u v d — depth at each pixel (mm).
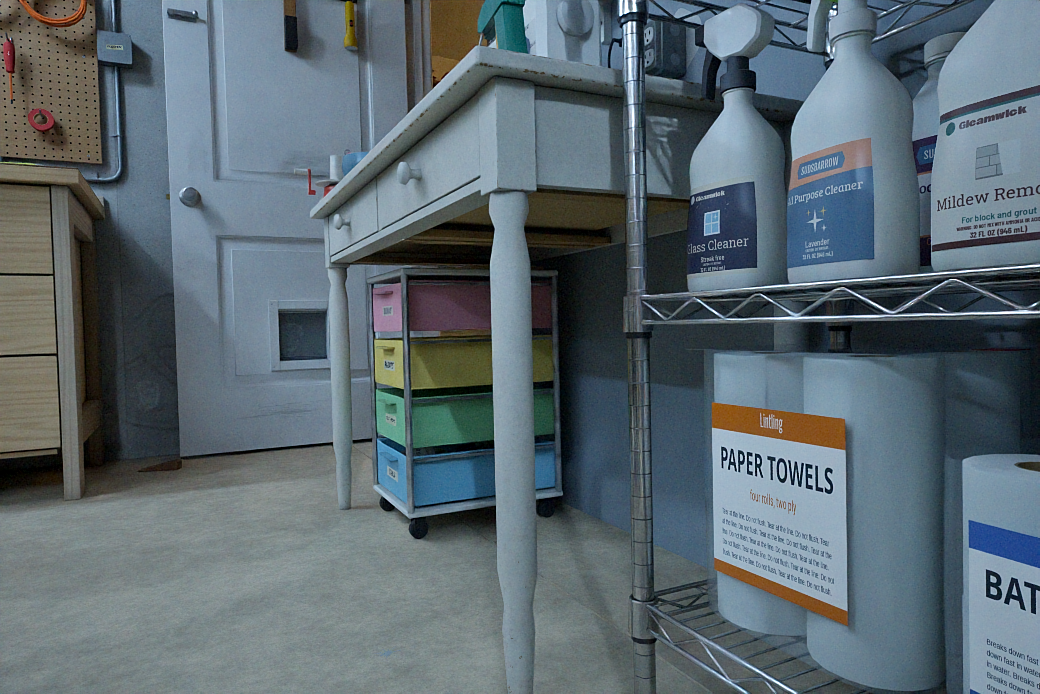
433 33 3788
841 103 555
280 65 2547
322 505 1754
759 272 664
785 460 623
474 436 1507
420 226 1100
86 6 2332
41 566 1344
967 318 435
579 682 860
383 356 1602
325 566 1302
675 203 942
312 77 2598
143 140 2482
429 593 1158
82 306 2329
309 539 1472
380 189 1217
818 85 588
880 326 918
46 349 1844
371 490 1904
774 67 1067
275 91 2541
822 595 593
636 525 762
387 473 1603
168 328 2526
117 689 872
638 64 744
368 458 2374
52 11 2337
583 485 1631
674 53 1235
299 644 983
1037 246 427
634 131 746
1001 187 442
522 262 777
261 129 2521
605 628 1010
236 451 2576
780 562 632
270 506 1757
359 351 2693
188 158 2415
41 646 999
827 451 583
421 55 2815
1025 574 445
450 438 1482
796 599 617
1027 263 433
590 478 1601
